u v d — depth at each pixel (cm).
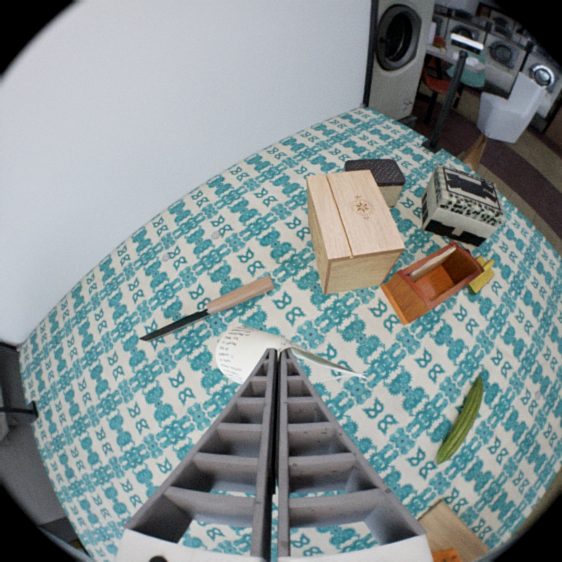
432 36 138.2
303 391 8.5
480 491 26.2
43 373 46.1
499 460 28.1
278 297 49.1
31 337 51.6
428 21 81.6
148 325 49.4
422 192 57.2
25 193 30.9
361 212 37.4
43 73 18.1
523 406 31.7
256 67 46.2
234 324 47.7
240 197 61.9
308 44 46.7
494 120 154.7
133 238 61.1
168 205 63.9
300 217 56.9
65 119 28.2
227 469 5.1
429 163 62.0
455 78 40.7
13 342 47.3
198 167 61.1
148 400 42.3
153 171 52.7
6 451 46.2
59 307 54.8
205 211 61.3
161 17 24.5
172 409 41.3
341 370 20.7
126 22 21.4
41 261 43.7
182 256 56.1
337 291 47.5
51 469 33.5
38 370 46.6
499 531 19.5
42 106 22.6
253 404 7.3
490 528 20.8
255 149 68.7
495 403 33.8
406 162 62.6
